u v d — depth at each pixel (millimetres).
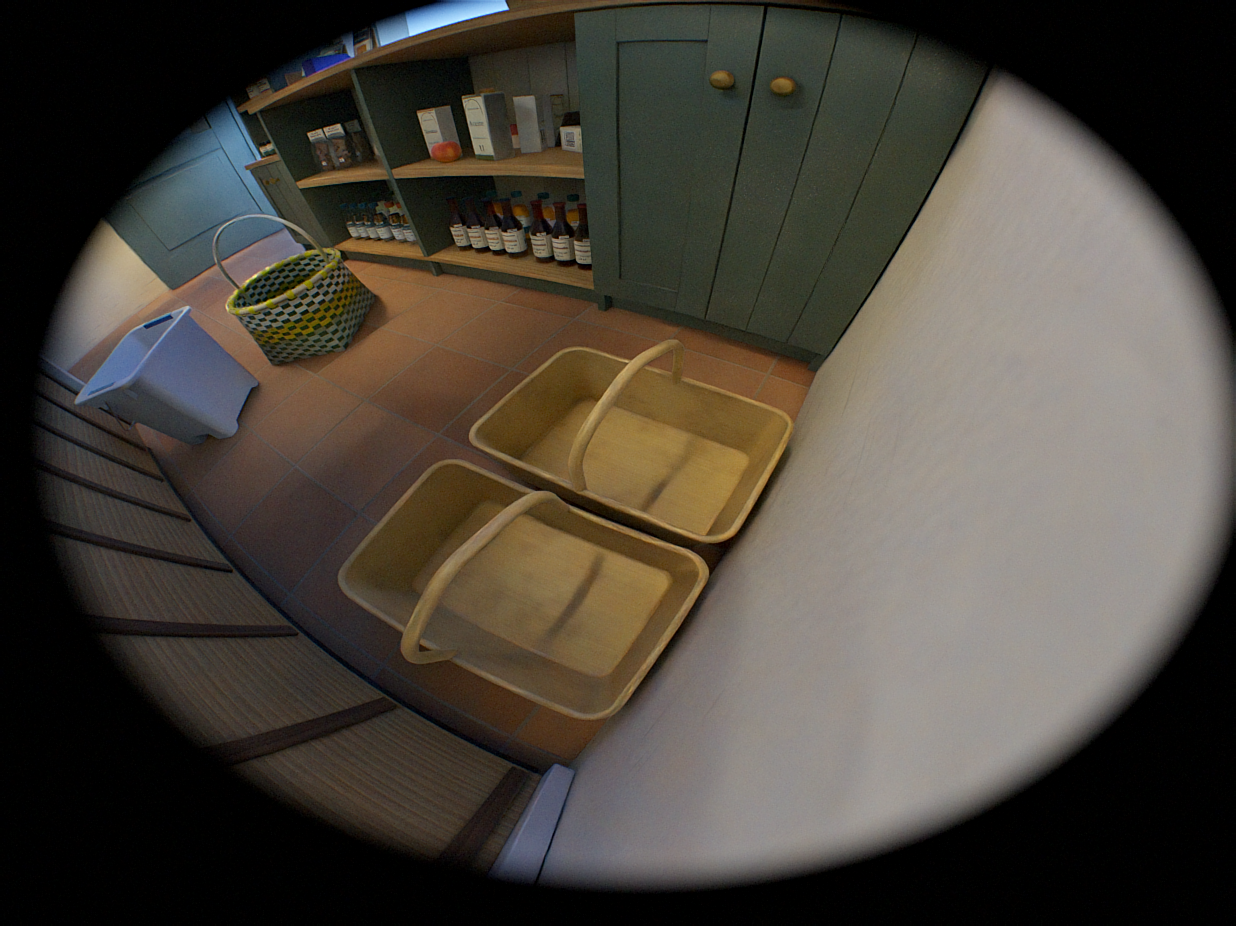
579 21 273
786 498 431
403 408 781
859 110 308
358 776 180
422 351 891
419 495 501
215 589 351
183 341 561
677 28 263
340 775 170
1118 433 60
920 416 196
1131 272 60
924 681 75
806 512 318
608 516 628
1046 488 79
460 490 584
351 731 247
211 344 652
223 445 708
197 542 431
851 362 493
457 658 357
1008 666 55
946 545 112
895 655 96
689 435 739
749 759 110
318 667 341
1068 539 63
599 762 284
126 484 386
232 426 721
